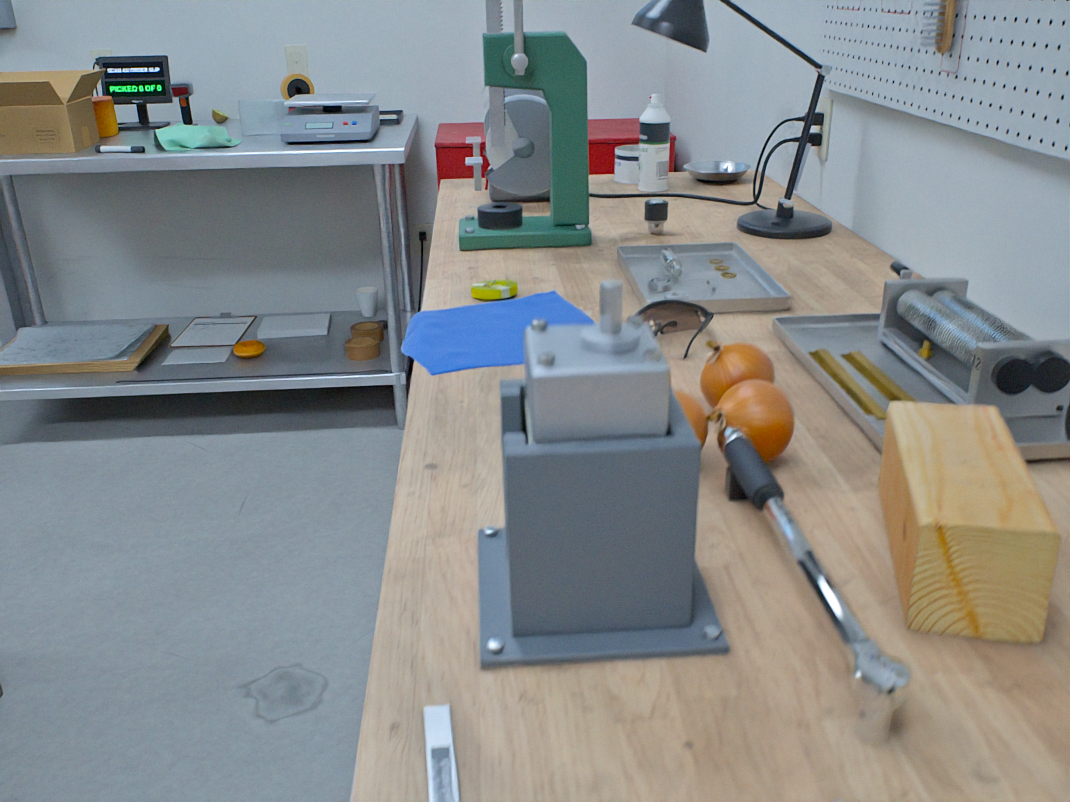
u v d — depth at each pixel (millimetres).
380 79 3333
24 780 1754
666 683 628
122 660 2062
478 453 939
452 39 3296
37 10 3175
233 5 3208
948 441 745
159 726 1876
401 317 3519
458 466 914
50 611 2229
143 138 2945
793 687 622
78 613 2220
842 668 638
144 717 1900
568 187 1650
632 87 3399
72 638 2135
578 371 606
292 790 1721
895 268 1189
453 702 615
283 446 3006
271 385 2995
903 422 780
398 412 3067
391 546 786
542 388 607
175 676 2011
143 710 1918
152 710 1918
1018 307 1216
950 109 1318
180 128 2740
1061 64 1065
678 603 659
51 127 2680
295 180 3451
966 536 635
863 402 1012
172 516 2620
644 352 613
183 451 2986
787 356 1163
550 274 1506
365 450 2970
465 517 827
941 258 1414
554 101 1591
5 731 1871
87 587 2316
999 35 1188
